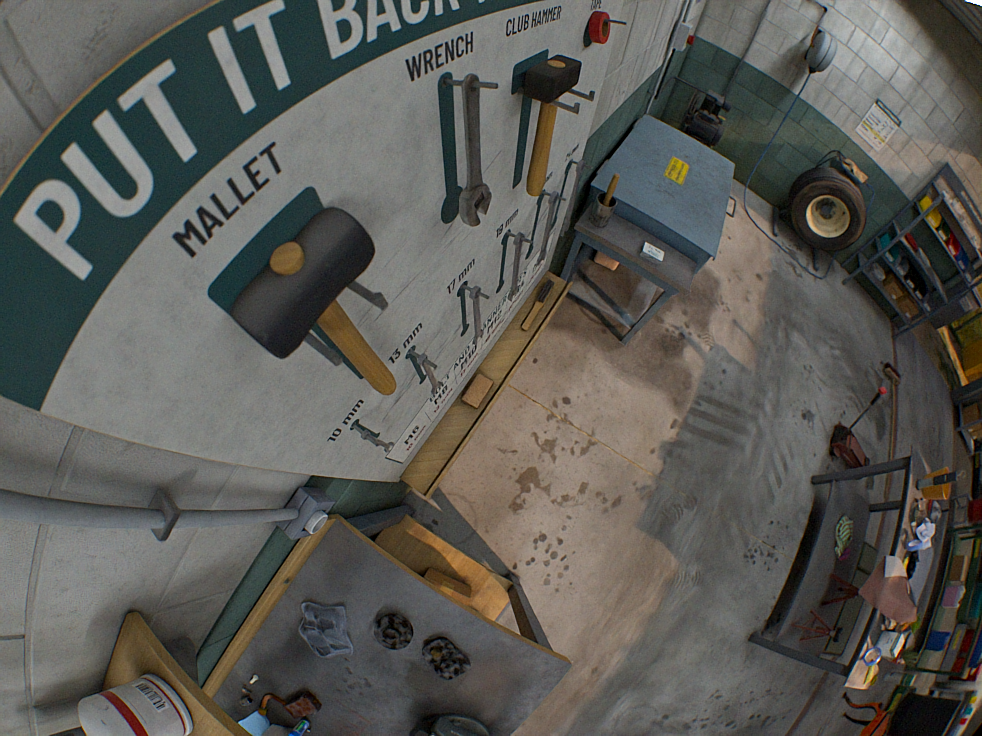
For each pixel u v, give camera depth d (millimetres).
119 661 160
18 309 66
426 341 649
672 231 1102
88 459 148
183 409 216
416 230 404
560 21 344
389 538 1331
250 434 316
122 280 128
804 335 1959
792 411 1743
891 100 852
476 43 266
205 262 182
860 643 528
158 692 145
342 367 428
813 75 1274
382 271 392
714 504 1553
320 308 228
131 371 157
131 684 126
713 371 1840
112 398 147
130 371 157
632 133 1316
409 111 266
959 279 1078
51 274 81
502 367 1244
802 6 878
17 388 72
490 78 326
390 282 421
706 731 970
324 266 217
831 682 894
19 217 51
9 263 53
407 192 343
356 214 296
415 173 334
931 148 770
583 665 1252
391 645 599
